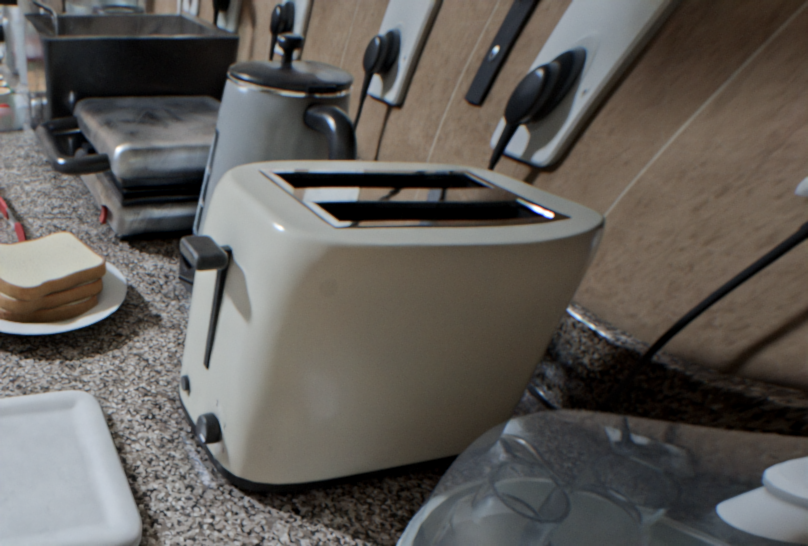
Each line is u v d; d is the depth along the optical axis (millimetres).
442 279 340
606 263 502
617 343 483
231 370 406
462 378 405
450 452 466
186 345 479
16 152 994
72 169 683
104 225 781
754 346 437
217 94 877
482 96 590
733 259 444
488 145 591
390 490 465
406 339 365
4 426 490
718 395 434
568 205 380
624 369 481
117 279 642
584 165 514
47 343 590
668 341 442
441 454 464
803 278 426
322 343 357
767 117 443
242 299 373
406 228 337
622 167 492
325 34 810
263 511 447
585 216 366
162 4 1358
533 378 575
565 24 525
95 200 840
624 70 498
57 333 603
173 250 735
